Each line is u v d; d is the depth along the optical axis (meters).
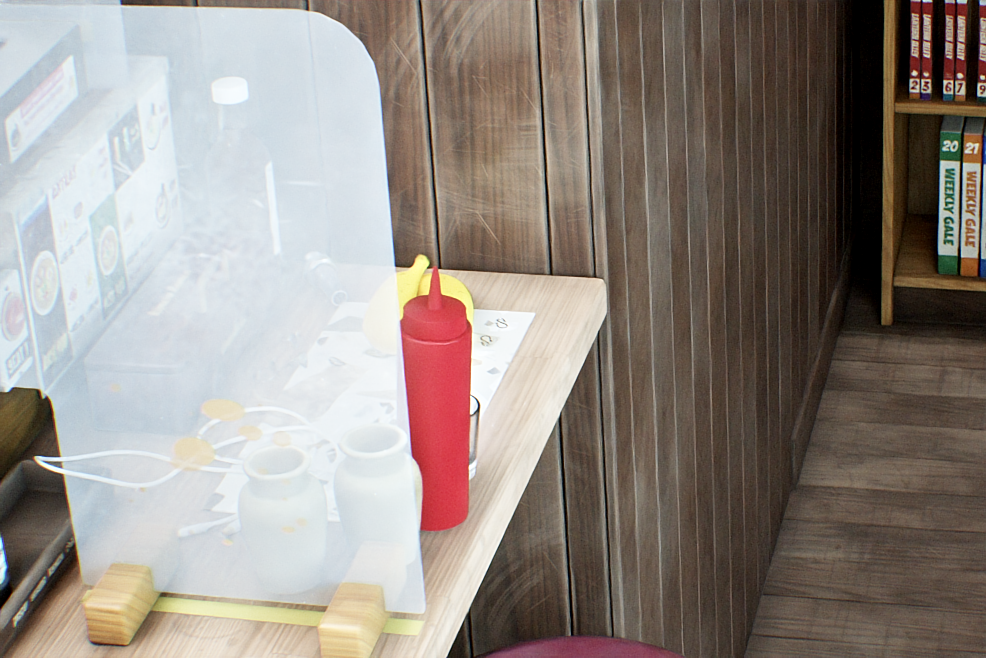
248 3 2.160
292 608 1.747
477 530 1.837
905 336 4.049
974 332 4.055
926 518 3.539
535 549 2.374
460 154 2.192
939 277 4.037
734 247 2.944
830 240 3.910
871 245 4.314
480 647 2.441
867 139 4.230
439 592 1.761
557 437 2.311
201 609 1.747
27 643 1.711
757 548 3.303
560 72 2.137
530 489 2.343
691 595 2.788
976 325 4.077
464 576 1.788
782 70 3.258
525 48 2.132
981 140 3.921
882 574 3.410
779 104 3.249
